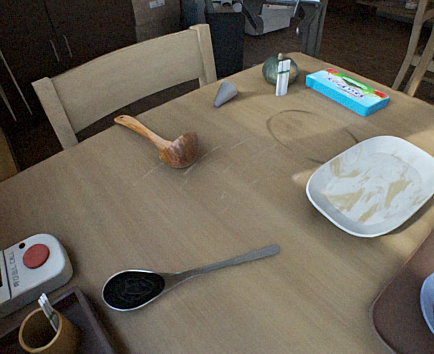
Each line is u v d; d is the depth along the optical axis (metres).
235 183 0.384
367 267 0.287
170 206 0.362
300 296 0.272
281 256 0.305
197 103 0.531
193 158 0.387
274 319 0.258
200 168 0.407
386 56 2.429
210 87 0.573
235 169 0.402
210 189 0.379
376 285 0.272
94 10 1.664
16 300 0.259
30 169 0.428
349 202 0.340
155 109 0.525
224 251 0.313
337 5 3.325
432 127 0.454
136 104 1.961
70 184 0.399
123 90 0.594
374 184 0.358
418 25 1.338
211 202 0.363
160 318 0.264
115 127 0.492
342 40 2.723
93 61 0.528
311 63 0.643
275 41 2.712
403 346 0.223
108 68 0.551
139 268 0.303
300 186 0.374
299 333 0.247
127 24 1.852
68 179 0.407
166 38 0.596
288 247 0.312
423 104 0.507
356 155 0.392
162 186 0.387
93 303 0.276
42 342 0.235
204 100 0.538
